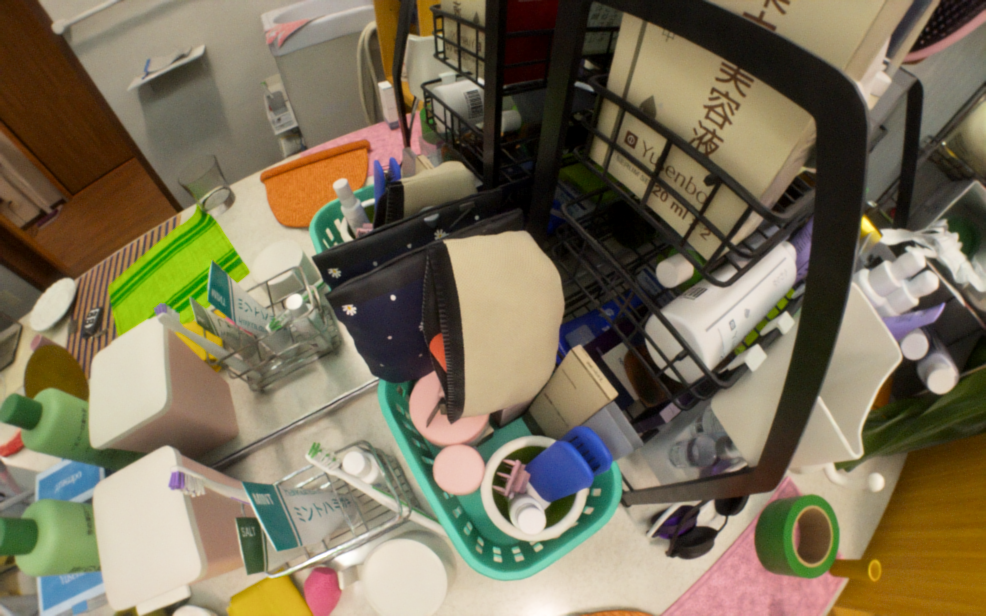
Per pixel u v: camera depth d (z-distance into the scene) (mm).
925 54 127
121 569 145
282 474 333
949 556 180
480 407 266
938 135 216
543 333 243
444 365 251
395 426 285
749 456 167
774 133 93
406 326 244
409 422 339
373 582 230
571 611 276
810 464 129
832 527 255
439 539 300
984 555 148
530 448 304
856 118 58
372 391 390
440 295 211
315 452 245
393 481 340
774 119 90
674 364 200
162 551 160
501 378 251
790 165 103
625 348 295
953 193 176
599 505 271
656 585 286
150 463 192
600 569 298
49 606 160
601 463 224
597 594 284
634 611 266
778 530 268
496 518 260
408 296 228
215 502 230
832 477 139
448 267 205
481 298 215
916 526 247
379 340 244
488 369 245
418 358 282
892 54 116
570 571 297
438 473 268
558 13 127
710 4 75
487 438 350
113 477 181
